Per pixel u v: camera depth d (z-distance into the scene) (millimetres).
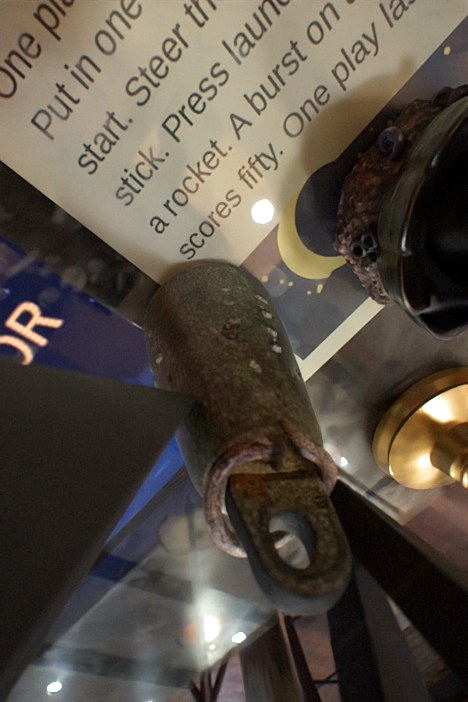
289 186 136
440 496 1376
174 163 124
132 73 111
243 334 94
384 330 176
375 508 68
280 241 144
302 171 134
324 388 185
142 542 227
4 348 178
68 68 107
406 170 100
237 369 82
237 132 124
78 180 121
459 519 1480
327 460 69
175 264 140
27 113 110
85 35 105
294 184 136
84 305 179
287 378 84
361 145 134
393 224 95
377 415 201
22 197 120
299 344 169
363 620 56
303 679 1102
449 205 100
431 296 111
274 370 84
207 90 117
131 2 104
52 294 173
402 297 103
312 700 1057
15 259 163
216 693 1103
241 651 1363
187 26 108
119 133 117
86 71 108
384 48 122
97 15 103
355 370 183
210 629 268
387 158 117
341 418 197
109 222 128
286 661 1305
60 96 110
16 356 181
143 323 149
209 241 139
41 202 122
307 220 143
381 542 60
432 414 180
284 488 69
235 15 110
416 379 195
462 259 109
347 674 54
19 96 108
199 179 128
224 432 71
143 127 118
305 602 52
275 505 65
